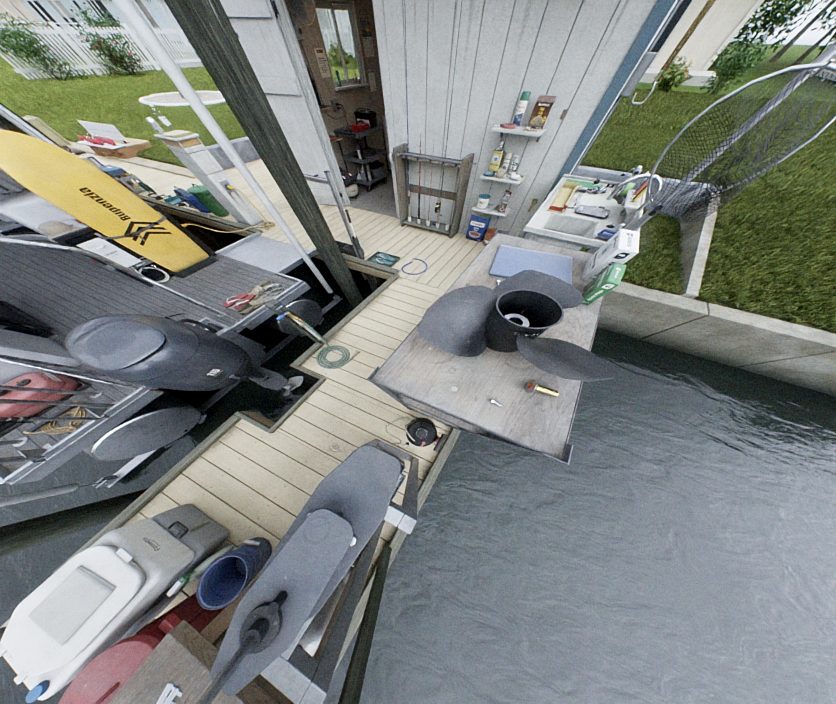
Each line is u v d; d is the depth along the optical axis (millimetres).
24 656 701
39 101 5904
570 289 378
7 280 2256
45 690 684
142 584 811
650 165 3453
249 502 1236
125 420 1654
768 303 2306
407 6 1447
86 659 735
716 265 2546
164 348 1048
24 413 1429
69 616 744
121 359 944
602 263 473
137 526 975
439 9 1408
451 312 364
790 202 2835
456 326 366
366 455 623
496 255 573
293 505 1230
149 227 1925
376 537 928
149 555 885
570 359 329
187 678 431
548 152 1823
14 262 2424
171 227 2045
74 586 784
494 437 601
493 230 2642
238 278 2318
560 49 1364
